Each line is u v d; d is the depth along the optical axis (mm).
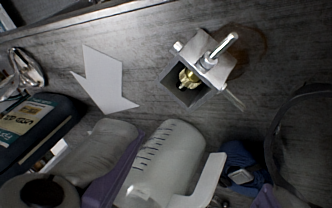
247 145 351
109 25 346
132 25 327
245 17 255
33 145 449
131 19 322
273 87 287
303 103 282
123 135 69
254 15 250
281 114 251
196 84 272
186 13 282
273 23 246
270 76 281
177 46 282
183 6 279
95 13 327
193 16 280
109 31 352
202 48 268
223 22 268
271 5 237
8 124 469
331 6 216
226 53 283
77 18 348
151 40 327
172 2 282
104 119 74
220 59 274
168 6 287
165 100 384
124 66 381
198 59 258
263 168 335
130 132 71
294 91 243
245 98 314
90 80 440
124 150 64
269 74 280
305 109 285
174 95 286
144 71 367
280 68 270
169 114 399
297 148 323
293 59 258
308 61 252
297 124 301
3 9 1767
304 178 348
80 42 395
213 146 396
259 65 279
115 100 442
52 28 386
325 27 227
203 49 268
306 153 321
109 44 367
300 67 259
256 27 256
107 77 414
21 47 482
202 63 253
